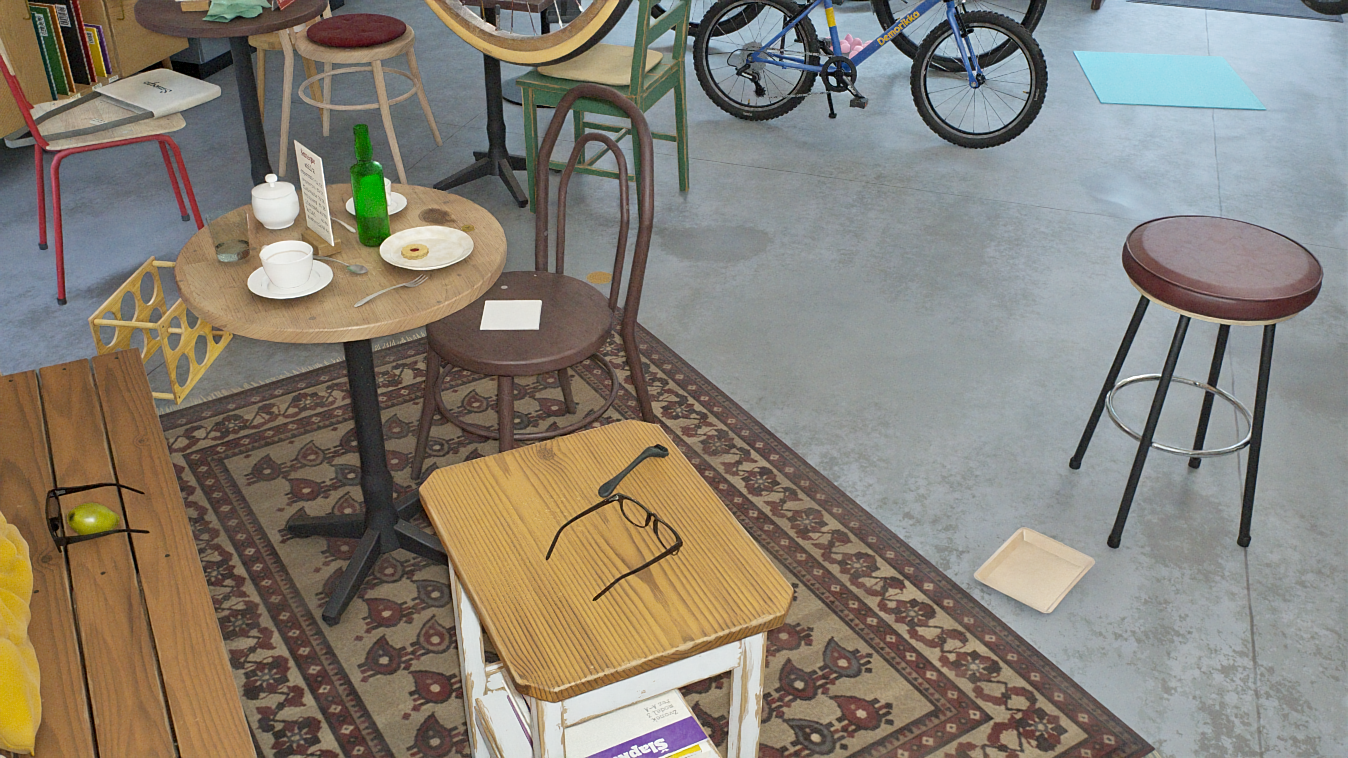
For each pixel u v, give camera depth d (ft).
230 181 14.526
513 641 5.257
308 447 10.164
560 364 8.538
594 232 13.507
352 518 8.967
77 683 6.143
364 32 14.062
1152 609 8.696
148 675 6.190
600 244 13.271
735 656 5.703
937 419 10.608
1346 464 10.127
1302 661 8.295
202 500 9.580
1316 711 7.933
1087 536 9.345
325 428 10.388
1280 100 17.055
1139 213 14.029
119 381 8.396
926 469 10.020
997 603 8.732
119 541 7.030
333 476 9.845
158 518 7.203
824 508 9.567
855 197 14.315
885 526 9.395
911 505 9.634
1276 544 9.288
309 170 7.515
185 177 12.138
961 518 9.508
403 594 8.730
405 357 11.324
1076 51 18.644
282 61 18.009
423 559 9.037
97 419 8.022
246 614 8.550
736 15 18.433
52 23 14.700
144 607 6.954
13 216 13.705
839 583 8.865
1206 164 15.200
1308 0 7.109
